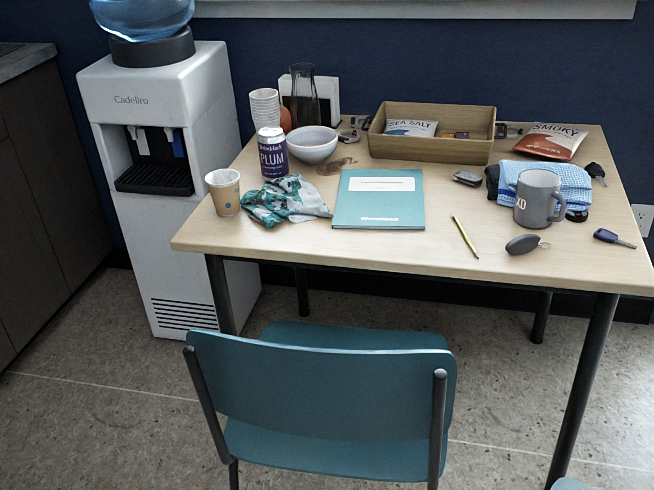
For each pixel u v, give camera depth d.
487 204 1.249
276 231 1.204
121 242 2.325
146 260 1.818
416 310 2.092
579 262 1.066
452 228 1.180
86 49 1.875
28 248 1.866
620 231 1.141
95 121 1.568
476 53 1.611
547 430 1.646
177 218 1.693
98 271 2.389
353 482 1.543
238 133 1.841
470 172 1.335
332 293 2.195
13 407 1.815
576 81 1.593
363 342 1.333
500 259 1.086
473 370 1.844
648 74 1.542
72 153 2.035
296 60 1.738
